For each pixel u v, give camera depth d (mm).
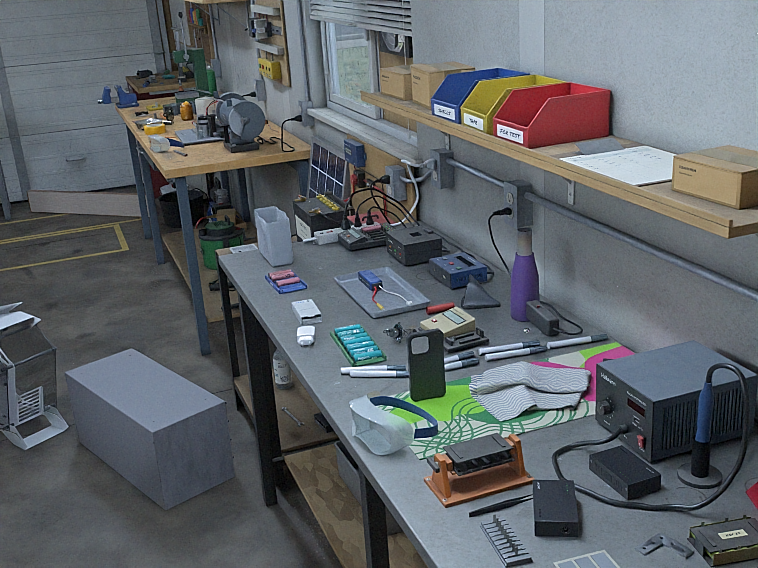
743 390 1399
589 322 2207
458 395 1870
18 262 5885
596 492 1522
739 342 1716
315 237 2900
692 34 1684
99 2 7097
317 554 2855
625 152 1801
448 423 1765
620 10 1871
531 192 2350
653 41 1791
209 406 3172
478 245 2723
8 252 6106
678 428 1664
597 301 2156
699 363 1666
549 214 2292
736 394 1673
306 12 3960
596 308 2165
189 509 3134
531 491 1537
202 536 2985
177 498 3159
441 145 2844
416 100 2511
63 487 3323
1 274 5677
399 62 3310
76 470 3427
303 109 4104
